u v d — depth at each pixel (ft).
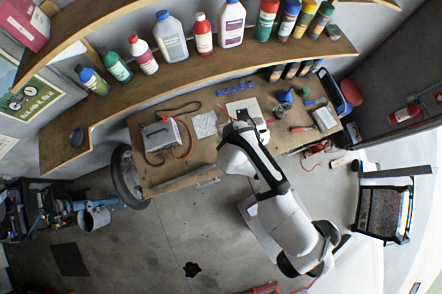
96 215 4.948
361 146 5.293
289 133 3.379
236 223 5.864
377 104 4.186
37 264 5.033
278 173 1.307
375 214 4.393
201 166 3.265
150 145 2.895
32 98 1.445
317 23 1.685
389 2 0.829
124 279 5.334
